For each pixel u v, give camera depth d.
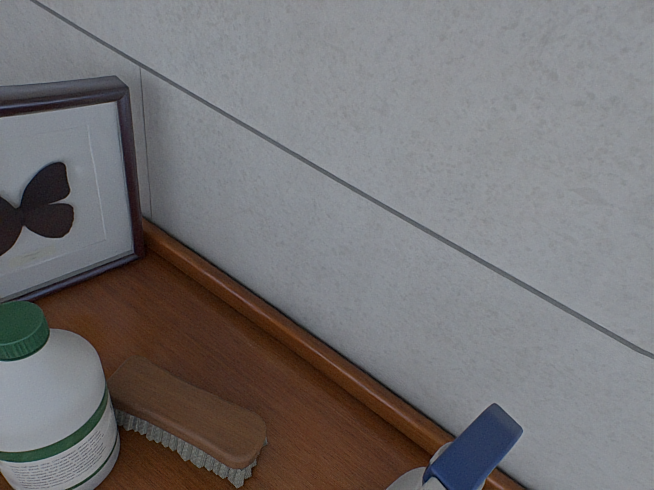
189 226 0.617
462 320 0.436
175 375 0.485
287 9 0.374
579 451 0.435
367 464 0.509
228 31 0.417
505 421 0.299
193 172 0.555
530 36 0.290
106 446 0.414
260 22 0.394
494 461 0.274
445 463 0.267
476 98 0.325
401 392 0.539
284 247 0.530
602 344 0.370
